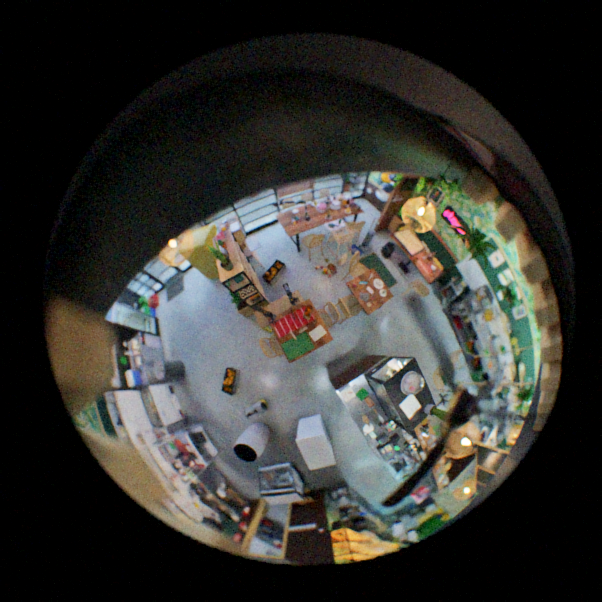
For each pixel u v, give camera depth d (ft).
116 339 4.867
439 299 10.874
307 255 12.172
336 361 9.381
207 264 9.454
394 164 1.830
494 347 6.040
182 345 9.428
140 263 1.164
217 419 7.551
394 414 5.172
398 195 9.190
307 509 3.067
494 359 5.847
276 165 1.312
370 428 5.265
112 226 0.504
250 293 7.780
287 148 1.147
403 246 9.567
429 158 1.717
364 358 9.145
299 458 6.706
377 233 13.259
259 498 4.377
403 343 9.668
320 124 0.940
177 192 0.916
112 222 0.477
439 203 7.580
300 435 5.667
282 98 0.517
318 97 0.571
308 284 11.267
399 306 10.669
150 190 0.654
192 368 8.844
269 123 0.771
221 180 1.142
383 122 0.950
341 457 6.681
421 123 0.839
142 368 5.781
